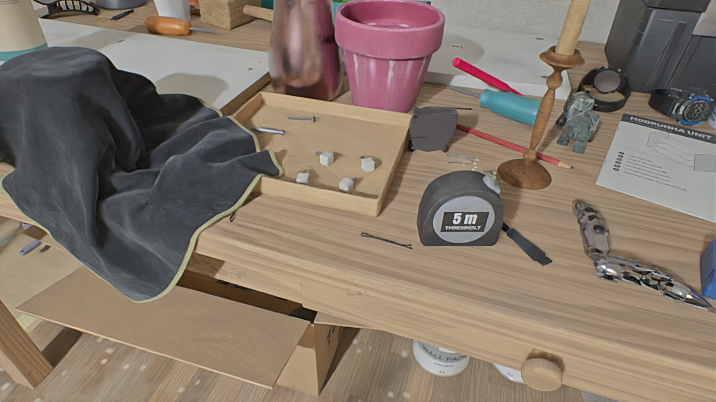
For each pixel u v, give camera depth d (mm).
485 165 508
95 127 425
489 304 349
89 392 1060
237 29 881
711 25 589
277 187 443
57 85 404
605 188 477
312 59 578
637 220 435
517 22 909
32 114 409
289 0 546
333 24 585
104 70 438
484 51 759
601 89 665
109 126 449
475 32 841
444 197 363
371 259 385
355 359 1143
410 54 518
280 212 433
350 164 496
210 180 450
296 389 1070
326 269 378
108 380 1085
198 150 465
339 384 1088
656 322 339
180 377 1095
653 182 484
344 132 554
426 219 378
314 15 557
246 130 518
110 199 436
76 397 1050
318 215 431
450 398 1066
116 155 455
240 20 889
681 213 446
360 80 565
